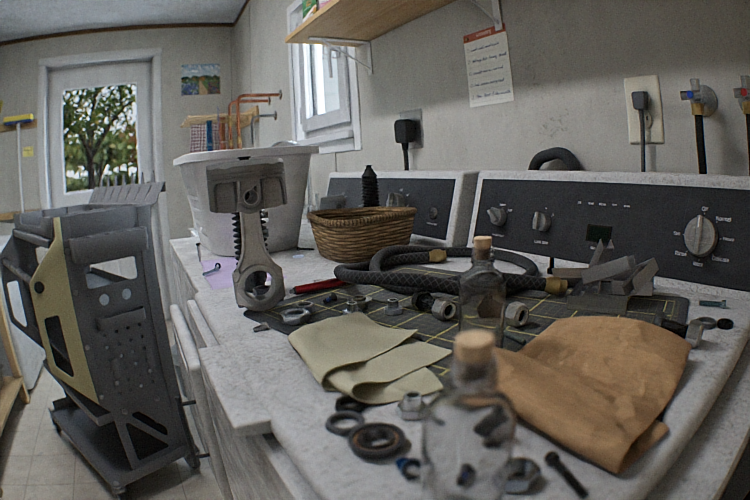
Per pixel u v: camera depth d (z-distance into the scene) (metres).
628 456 0.177
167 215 3.022
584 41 0.729
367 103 1.510
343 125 1.744
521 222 0.776
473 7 0.991
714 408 0.216
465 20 1.026
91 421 1.462
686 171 0.575
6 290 1.350
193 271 0.851
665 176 0.522
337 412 0.274
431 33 1.155
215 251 1.011
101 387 1.121
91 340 1.114
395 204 1.094
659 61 0.588
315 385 0.325
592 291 0.470
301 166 1.015
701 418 0.192
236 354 0.390
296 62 2.104
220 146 2.802
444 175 0.980
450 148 1.154
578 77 0.762
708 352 0.260
